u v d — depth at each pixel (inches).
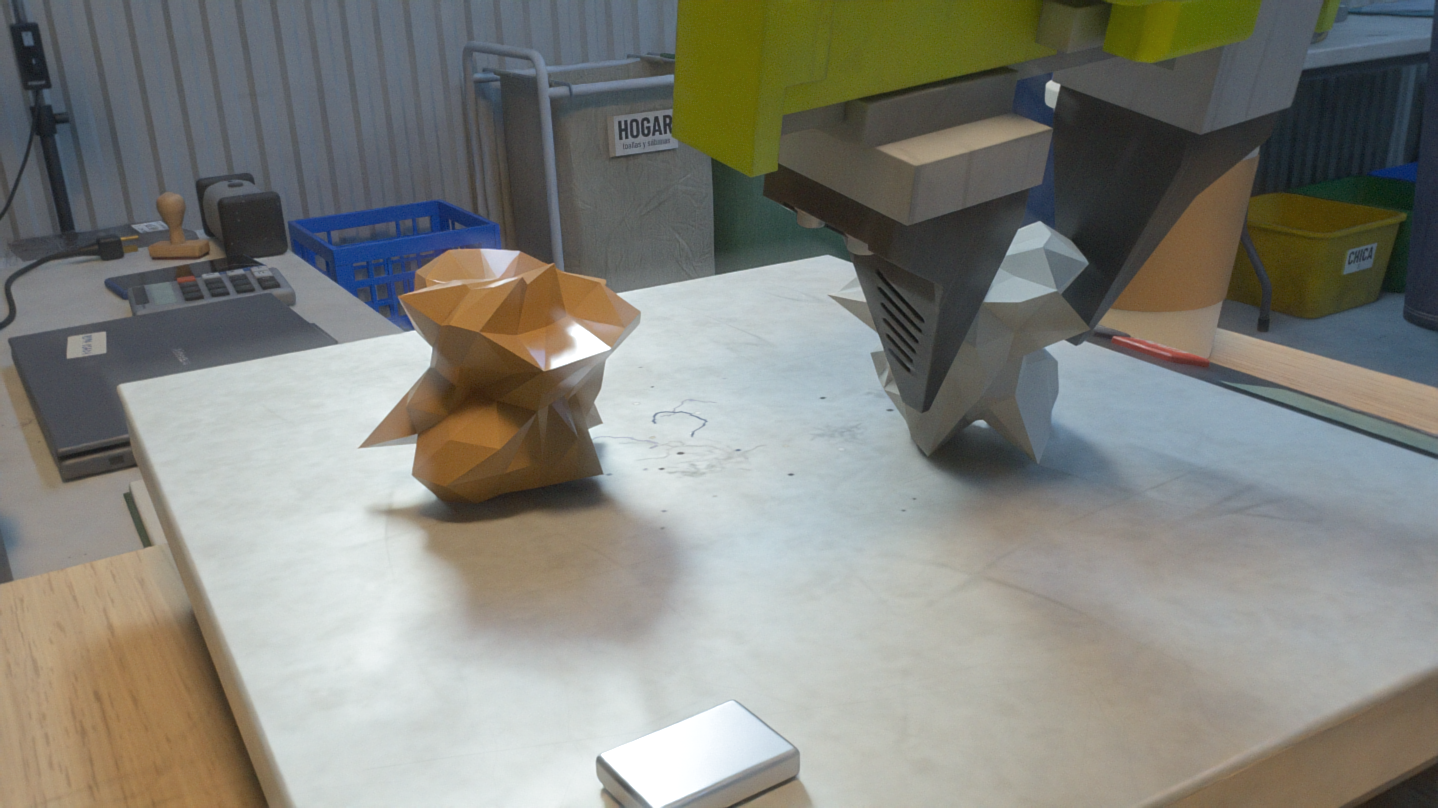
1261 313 136.06
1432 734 8.84
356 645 9.27
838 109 8.77
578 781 7.69
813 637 9.13
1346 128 179.50
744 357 15.08
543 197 106.34
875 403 13.48
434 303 10.84
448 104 111.87
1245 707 8.13
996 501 11.12
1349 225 147.66
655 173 106.18
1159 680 8.45
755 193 111.78
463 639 9.29
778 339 15.67
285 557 10.64
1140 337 20.83
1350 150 182.06
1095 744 7.83
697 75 8.30
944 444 12.36
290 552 10.73
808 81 8.13
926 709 8.25
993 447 12.25
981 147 9.00
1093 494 11.18
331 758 8.00
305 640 9.37
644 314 16.91
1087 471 11.64
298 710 8.52
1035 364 11.80
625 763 7.50
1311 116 174.68
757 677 8.68
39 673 13.68
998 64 9.39
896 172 8.77
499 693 8.62
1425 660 8.55
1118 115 11.42
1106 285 12.06
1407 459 11.61
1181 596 9.47
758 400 13.70
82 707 13.03
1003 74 9.42
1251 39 10.70
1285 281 140.67
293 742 8.18
